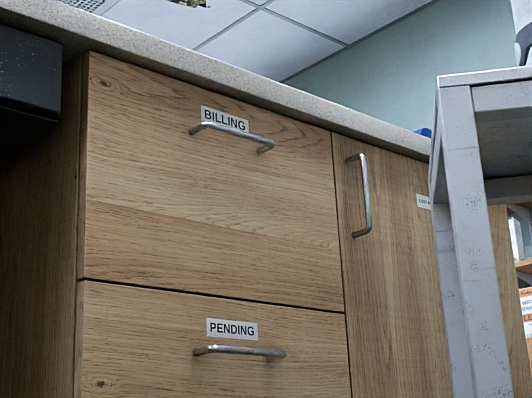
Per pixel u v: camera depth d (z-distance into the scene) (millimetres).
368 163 1417
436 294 1446
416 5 4273
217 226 1145
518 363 1563
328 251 1286
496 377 872
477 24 4015
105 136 1058
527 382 1566
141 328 1016
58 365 985
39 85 1009
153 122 1118
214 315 1099
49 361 1003
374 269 1350
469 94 975
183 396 1030
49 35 1046
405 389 1321
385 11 4314
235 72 1222
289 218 1247
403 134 1473
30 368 1036
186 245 1099
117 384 972
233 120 1223
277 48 4634
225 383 1080
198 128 1141
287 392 1149
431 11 4250
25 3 1004
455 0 4145
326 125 1357
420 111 4182
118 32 1091
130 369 989
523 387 1552
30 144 1156
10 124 1028
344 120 1368
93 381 952
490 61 3918
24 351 1056
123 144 1074
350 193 1362
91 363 956
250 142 1235
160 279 1055
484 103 971
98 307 983
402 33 4373
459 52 4066
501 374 872
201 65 1178
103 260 1005
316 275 1253
